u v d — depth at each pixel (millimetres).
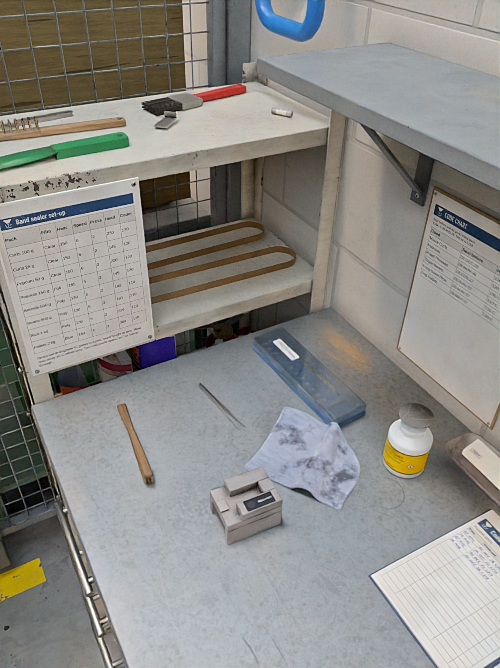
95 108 1020
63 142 851
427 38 780
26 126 942
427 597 702
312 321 1144
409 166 878
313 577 726
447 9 739
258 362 1045
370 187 971
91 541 759
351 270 1087
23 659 1453
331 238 1107
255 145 917
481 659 647
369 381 1011
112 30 1119
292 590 712
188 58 1430
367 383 1007
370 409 957
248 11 1124
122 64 1163
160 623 678
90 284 899
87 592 809
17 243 805
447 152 525
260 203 1313
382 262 1000
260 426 923
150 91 1220
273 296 1124
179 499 813
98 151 860
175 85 1239
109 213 848
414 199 883
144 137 914
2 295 857
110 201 839
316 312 1168
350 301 1119
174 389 986
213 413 944
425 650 658
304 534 773
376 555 751
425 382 992
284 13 1039
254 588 713
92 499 810
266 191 1282
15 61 1068
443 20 749
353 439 906
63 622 1526
